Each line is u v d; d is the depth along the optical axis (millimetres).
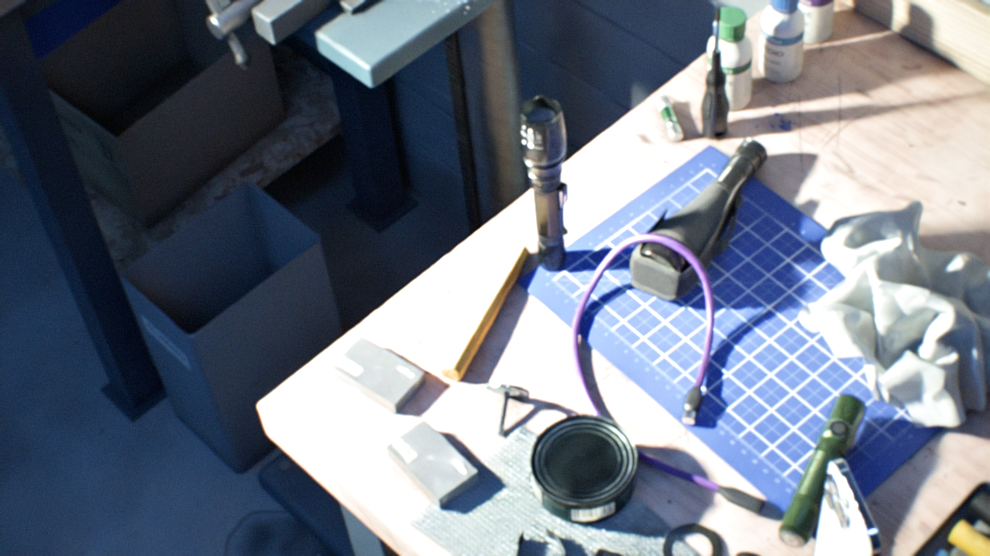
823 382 1340
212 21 1611
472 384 1370
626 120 1558
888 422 1309
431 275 1451
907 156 1501
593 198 1496
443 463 1302
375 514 1299
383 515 1294
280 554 2315
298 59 2694
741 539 1254
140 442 2460
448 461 1303
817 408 1324
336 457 1333
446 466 1300
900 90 1558
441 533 1277
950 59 1573
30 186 2148
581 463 1275
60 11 2822
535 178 1347
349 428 1351
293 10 1614
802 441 1304
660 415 1336
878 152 1507
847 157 1506
